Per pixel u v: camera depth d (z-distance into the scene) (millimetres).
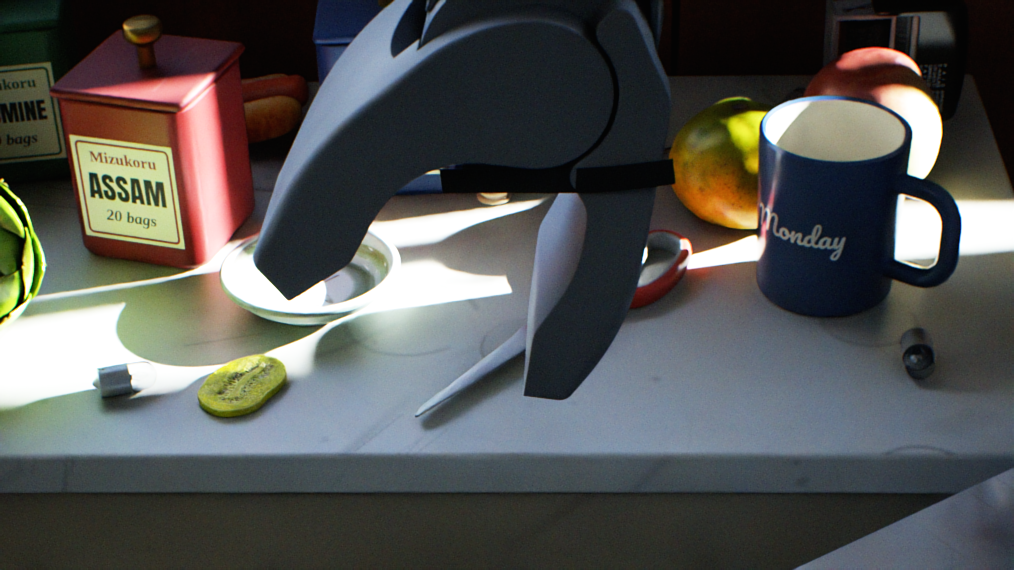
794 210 994
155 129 1045
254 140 1202
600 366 1006
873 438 946
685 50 1283
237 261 1067
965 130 1189
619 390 988
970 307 1033
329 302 1051
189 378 1016
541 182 540
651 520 982
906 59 1106
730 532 983
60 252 1125
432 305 1059
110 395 1000
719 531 983
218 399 991
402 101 526
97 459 968
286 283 572
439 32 528
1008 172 1322
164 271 1102
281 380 1000
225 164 1094
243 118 1105
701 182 1075
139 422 987
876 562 829
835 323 1027
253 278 1069
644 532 987
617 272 552
